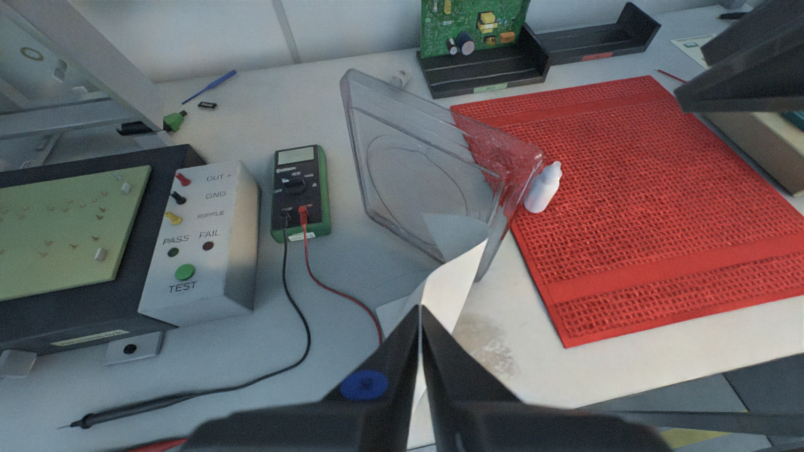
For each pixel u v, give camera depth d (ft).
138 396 1.108
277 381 1.121
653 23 2.056
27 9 0.894
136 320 1.086
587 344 1.158
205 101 2.031
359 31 2.204
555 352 1.146
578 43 2.196
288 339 1.199
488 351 1.153
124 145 1.824
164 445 1.001
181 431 1.047
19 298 1.114
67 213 1.274
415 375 0.337
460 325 1.207
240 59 2.202
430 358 0.295
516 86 2.015
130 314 1.070
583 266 1.317
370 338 1.192
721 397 3.565
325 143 1.784
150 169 1.412
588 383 1.089
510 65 2.075
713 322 1.187
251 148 1.780
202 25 1.985
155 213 1.302
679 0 2.496
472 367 0.254
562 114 1.842
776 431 1.408
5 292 1.092
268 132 1.850
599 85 1.982
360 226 1.470
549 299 1.242
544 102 1.907
